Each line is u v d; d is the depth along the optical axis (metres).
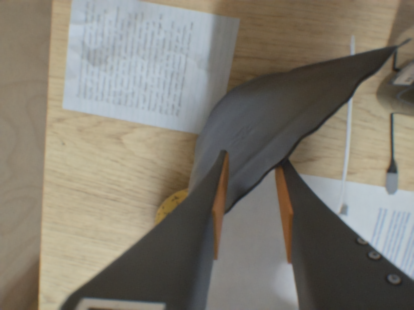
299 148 0.371
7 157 0.416
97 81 0.370
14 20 0.386
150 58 0.361
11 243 0.453
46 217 0.409
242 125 0.219
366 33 0.342
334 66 0.192
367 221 0.382
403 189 0.372
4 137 0.404
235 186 0.166
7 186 0.425
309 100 0.173
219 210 0.123
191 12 0.349
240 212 0.391
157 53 0.360
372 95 0.354
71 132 0.385
